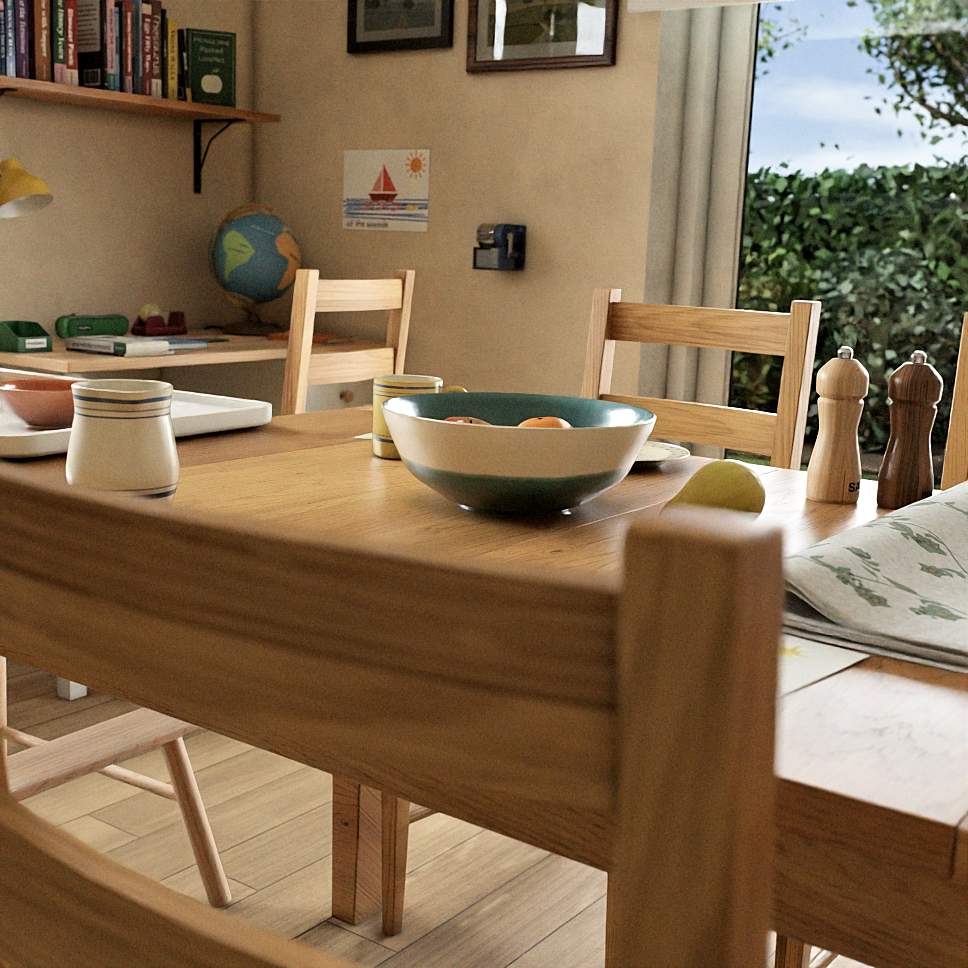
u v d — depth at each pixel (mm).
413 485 1386
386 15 3415
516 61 3193
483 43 3249
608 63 3044
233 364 3329
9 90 2940
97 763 1729
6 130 3131
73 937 485
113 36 3115
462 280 3392
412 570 356
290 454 1550
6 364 2781
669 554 313
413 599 357
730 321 1968
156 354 2863
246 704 391
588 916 2006
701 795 323
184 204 3600
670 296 3195
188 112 3357
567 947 1915
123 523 410
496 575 345
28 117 3174
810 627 890
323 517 1211
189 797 1947
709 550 307
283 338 3383
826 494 1378
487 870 2140
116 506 411
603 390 2093
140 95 3163
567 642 340
